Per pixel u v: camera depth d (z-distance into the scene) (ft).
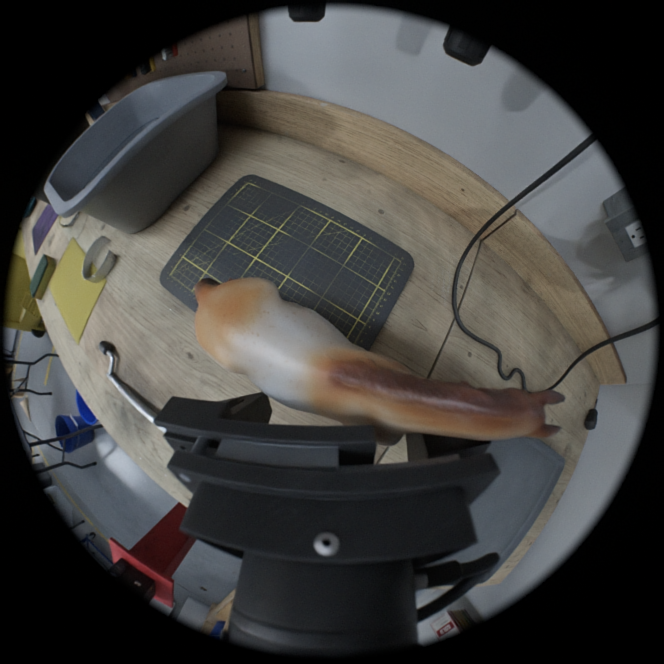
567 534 0.567
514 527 0.759
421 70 0.416
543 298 0.978
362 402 0.264
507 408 0.173
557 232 0.655
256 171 0.962
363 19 0.258
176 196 0.889
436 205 0.996
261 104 0.812
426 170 0.835
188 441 0.238
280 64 0.567
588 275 0.652
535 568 0.572
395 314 0.899
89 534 2.088
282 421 0.803
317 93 0.712
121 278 0.823
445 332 0.906
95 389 0.726
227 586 2.720
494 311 0.948
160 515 2.948
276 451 0.208
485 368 0.899
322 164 0.996
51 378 3.004
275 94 0.732
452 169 0.747
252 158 0.977
